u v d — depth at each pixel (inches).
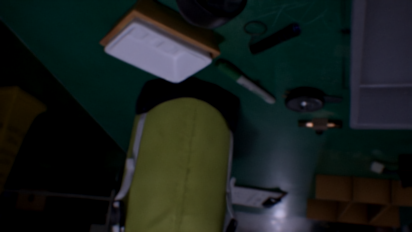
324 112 30.18
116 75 28.73
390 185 41.20
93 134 134.07
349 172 41.32
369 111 24.90
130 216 24.86
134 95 31.22
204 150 26.07
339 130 32.68
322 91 27.48
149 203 24.61
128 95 31.34
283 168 42.53
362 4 15.49
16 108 108.54
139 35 22.23
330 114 30.36
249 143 37.36
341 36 22.02
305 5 20.17
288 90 27.87
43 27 24.45
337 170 41.19
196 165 25.55
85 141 141.16
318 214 50.86
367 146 34.91
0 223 313.99
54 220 311.77
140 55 23.05
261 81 27.21
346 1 19.60
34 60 94.62
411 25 20.10
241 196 54.01
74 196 192.79
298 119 31.73
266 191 50.64
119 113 34.60
